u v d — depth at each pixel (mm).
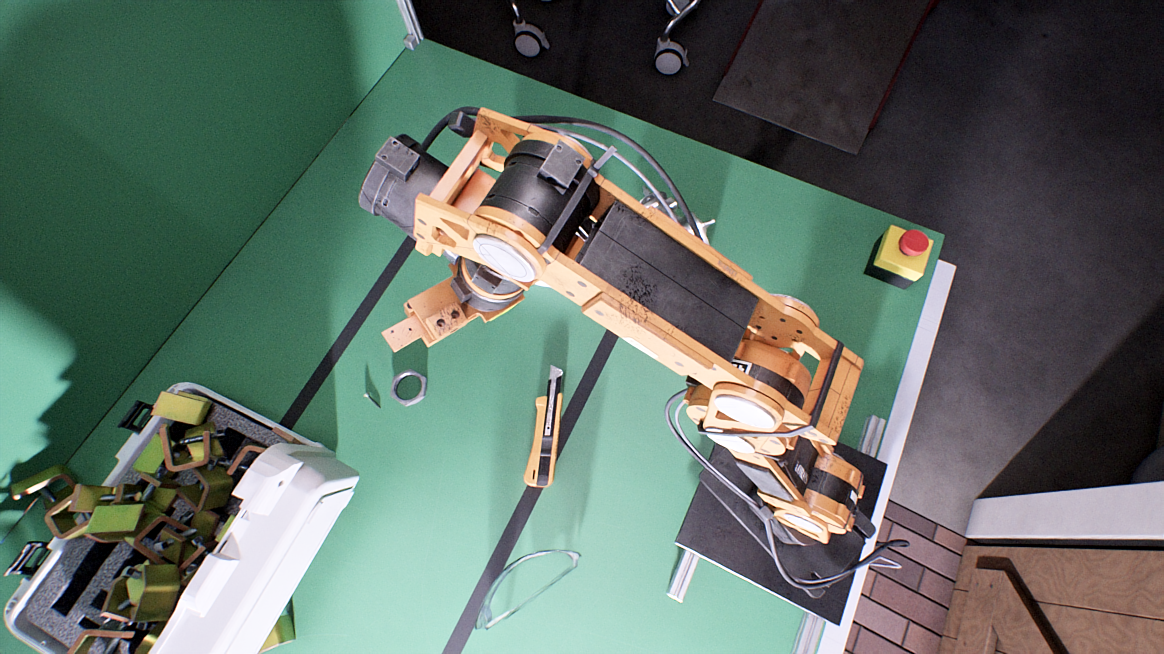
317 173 959
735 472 732
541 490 762
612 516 749
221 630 441
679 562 720
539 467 755
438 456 781
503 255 305
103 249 708
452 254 464
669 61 1903
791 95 1884
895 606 1349
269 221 925
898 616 1341
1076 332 1598
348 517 752
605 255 316
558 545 736
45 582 668
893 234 839
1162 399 1524
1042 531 1162
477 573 725
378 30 980
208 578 431
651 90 1944
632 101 1927
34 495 762
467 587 719
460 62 1047
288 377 826
